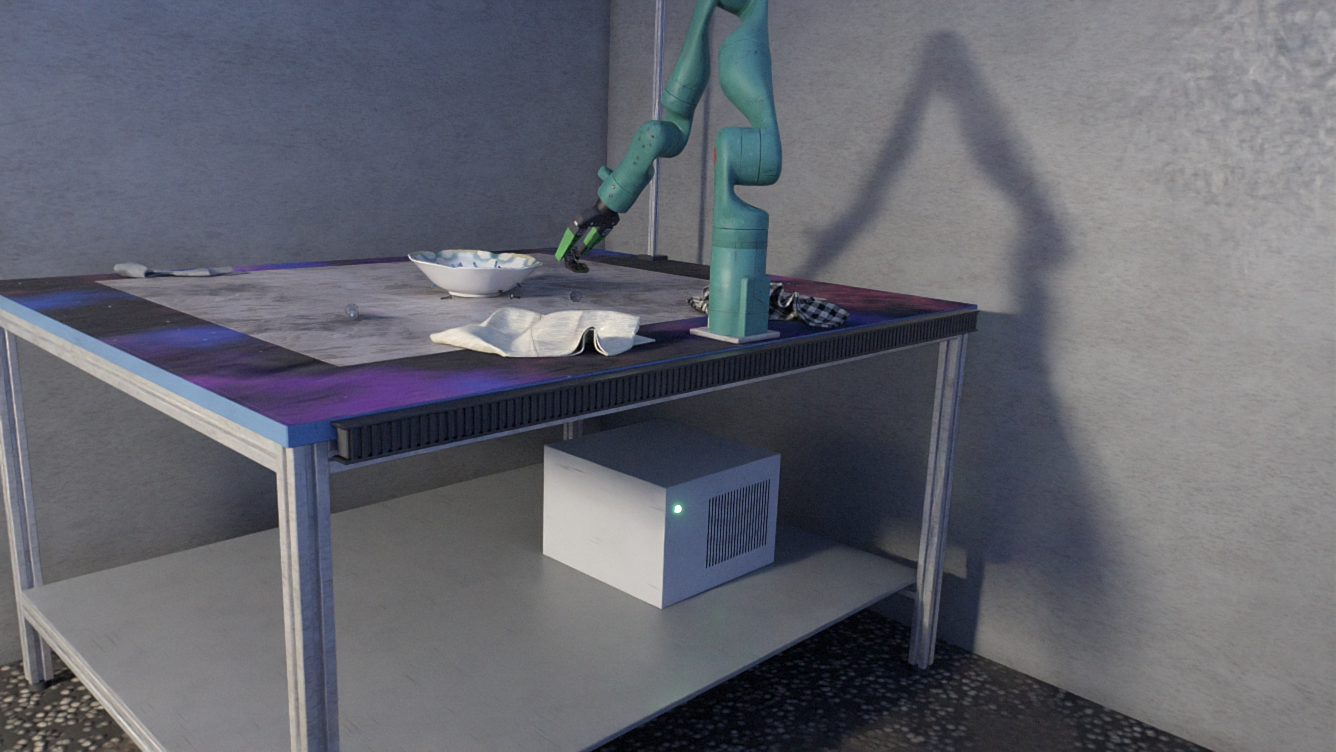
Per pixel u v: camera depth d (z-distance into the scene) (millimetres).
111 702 1747
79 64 2137
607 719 1710
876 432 2594
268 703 1718
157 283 2036
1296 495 1930
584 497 2242
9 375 2013
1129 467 2148
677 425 2517
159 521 2432
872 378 2581
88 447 2291
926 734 2123
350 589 2156
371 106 2605
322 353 1461
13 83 2063
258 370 1349
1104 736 2141
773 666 2376
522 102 2921
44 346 1727
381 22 2581
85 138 2171
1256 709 2033
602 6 3054
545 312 1874
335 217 2594
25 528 2086
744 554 2293
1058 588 2299
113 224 2240
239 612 2035
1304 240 1864
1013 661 2405
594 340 1514
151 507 2413
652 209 2749
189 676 1792
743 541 2280
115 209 2237
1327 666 1932
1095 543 2223
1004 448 2347
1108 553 2206
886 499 2600
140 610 2027
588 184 3146
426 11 2661
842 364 2641
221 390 1241
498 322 1618
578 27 3007
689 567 2160
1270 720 2017
